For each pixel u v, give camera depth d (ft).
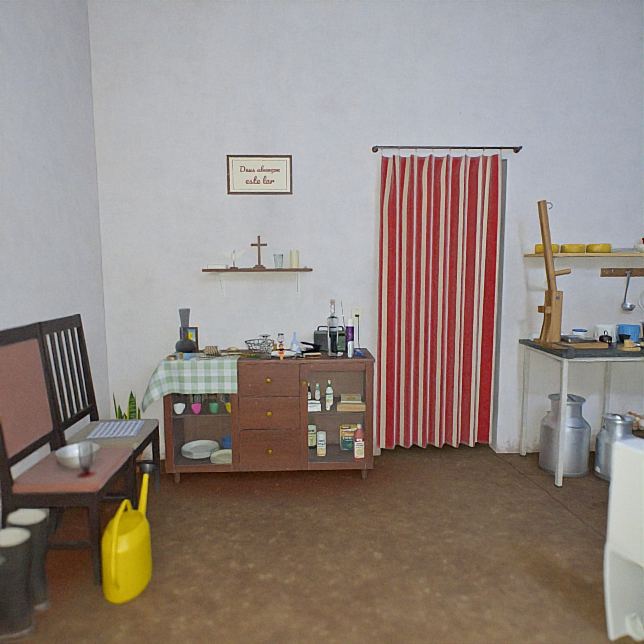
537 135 10.760
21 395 7.074
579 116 10.747
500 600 6.439
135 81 10.319
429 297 10.827
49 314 8.510
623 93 10.726
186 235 10.722
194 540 7.900
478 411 11.396
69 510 8.906
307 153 10.619
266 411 9.747
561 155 10.829
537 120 10.723
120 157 10.483
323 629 5.938
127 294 10.820
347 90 10.501
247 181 10.609
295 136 10.569
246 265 10.845
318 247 10.860
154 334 10.944
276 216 10.748
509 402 11.437
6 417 6.682
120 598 6.392
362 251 10.906
